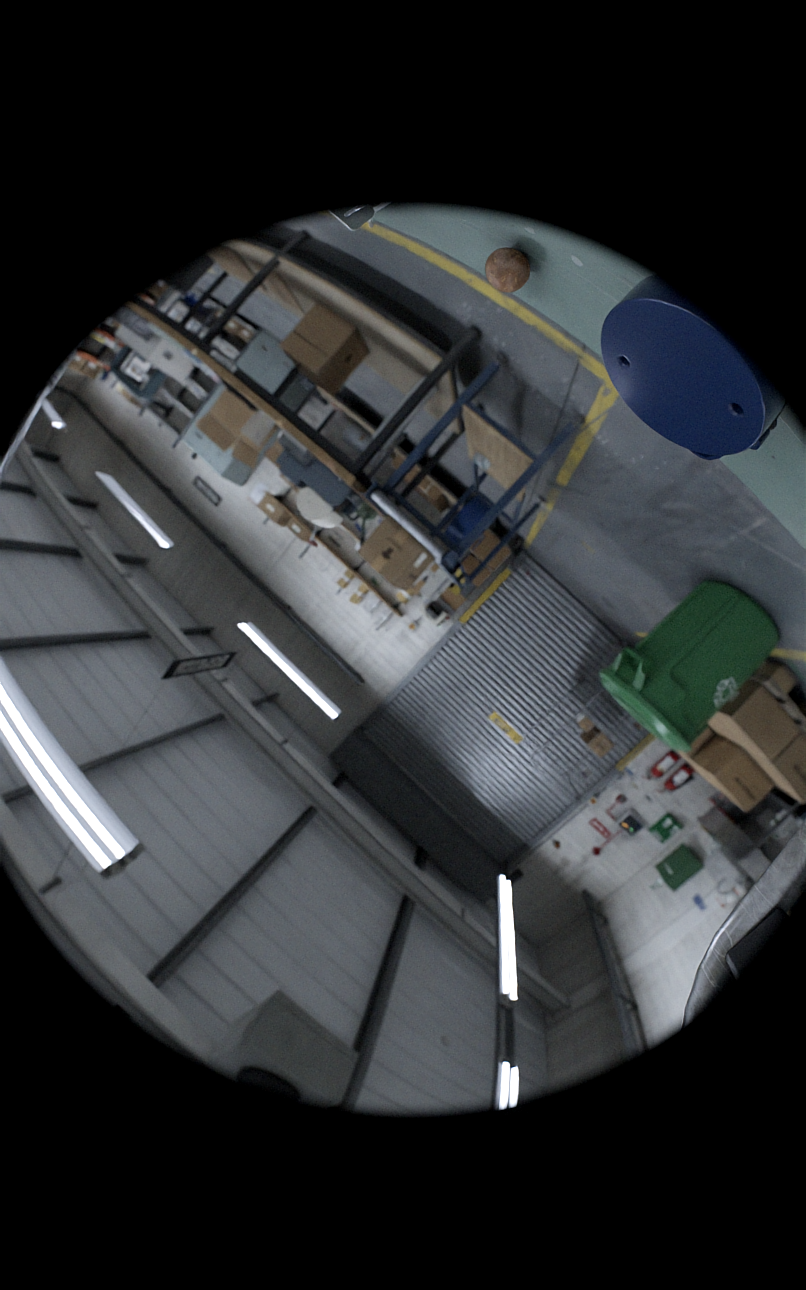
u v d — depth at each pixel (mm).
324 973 2951
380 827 5130
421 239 227
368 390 3810
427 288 1534
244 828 3578
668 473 1442
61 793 1636
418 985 3509
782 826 3236
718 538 1515
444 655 5069
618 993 3375
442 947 4118
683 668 1724
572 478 2163
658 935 3904
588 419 1559
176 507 5650
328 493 1892
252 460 2443
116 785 2970
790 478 175
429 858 5355
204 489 5527
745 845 3323
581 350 1227
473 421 1727
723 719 2093
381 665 5303
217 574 5625
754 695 1913
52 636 3339
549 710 4746
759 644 1645
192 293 4798
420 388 1635
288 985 2668
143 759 3328
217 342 4836
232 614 5644
